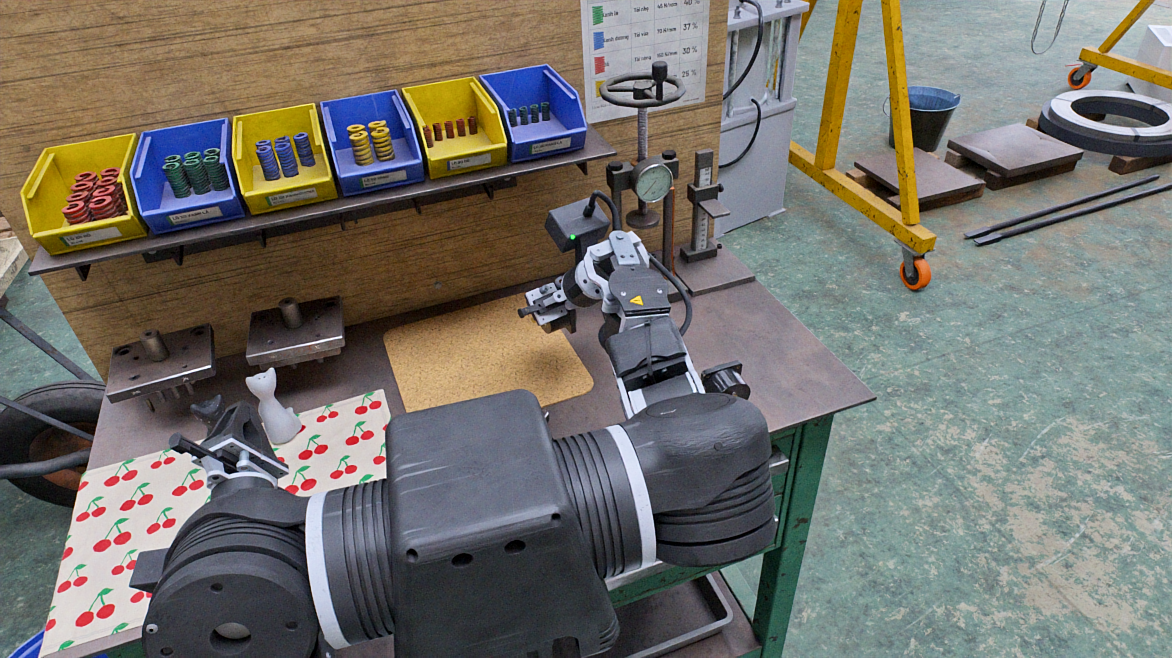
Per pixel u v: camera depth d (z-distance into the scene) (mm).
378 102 1031
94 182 925
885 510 1905
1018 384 2253
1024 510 1885
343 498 464
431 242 1190
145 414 1075
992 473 1985
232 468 710
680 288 901
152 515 924
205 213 880
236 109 977
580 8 1063
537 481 433
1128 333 2419
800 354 1112
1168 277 2655
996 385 2254
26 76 875
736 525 476
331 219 1104
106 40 883
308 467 976
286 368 1143
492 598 440
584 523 457
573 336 1173
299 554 449
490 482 434
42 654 783
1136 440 2053
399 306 1236
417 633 440
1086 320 2483
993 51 4656
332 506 455
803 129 3838
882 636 1637
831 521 1886
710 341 1147
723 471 468
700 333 1164
